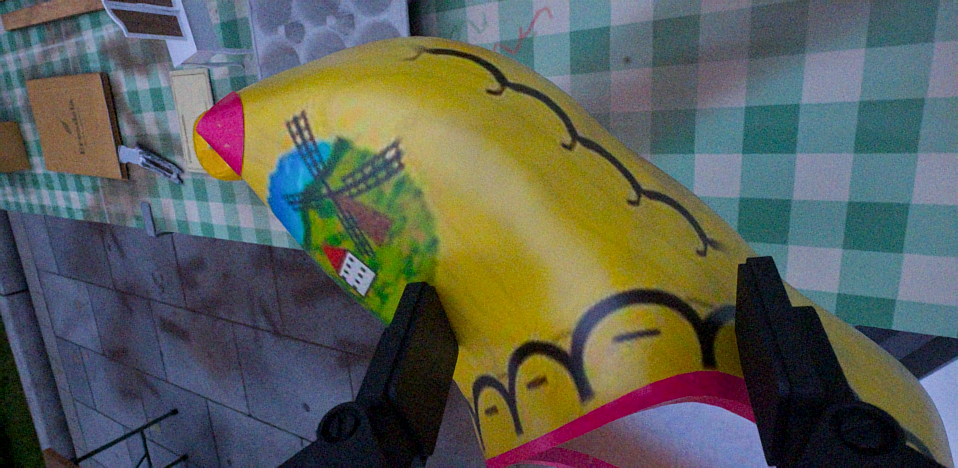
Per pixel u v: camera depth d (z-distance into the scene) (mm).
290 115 143
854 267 264
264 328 1843
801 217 271
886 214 252
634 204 145
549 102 147
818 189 264
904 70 236
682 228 149
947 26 225
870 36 239
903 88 237
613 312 130
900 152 243
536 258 135
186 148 548
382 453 114
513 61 154
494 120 133
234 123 149
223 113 151
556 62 319
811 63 253
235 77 482
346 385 1674
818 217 267
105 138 621
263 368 1908
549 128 141
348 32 354
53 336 2992
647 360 127
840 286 269
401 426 127
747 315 121
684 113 288
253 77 469
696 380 128
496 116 134
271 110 145
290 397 1861
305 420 1846
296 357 1782
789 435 102
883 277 258
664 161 300
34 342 3065
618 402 125
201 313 2053
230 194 530
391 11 334
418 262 151
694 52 278
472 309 151
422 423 134
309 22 375
